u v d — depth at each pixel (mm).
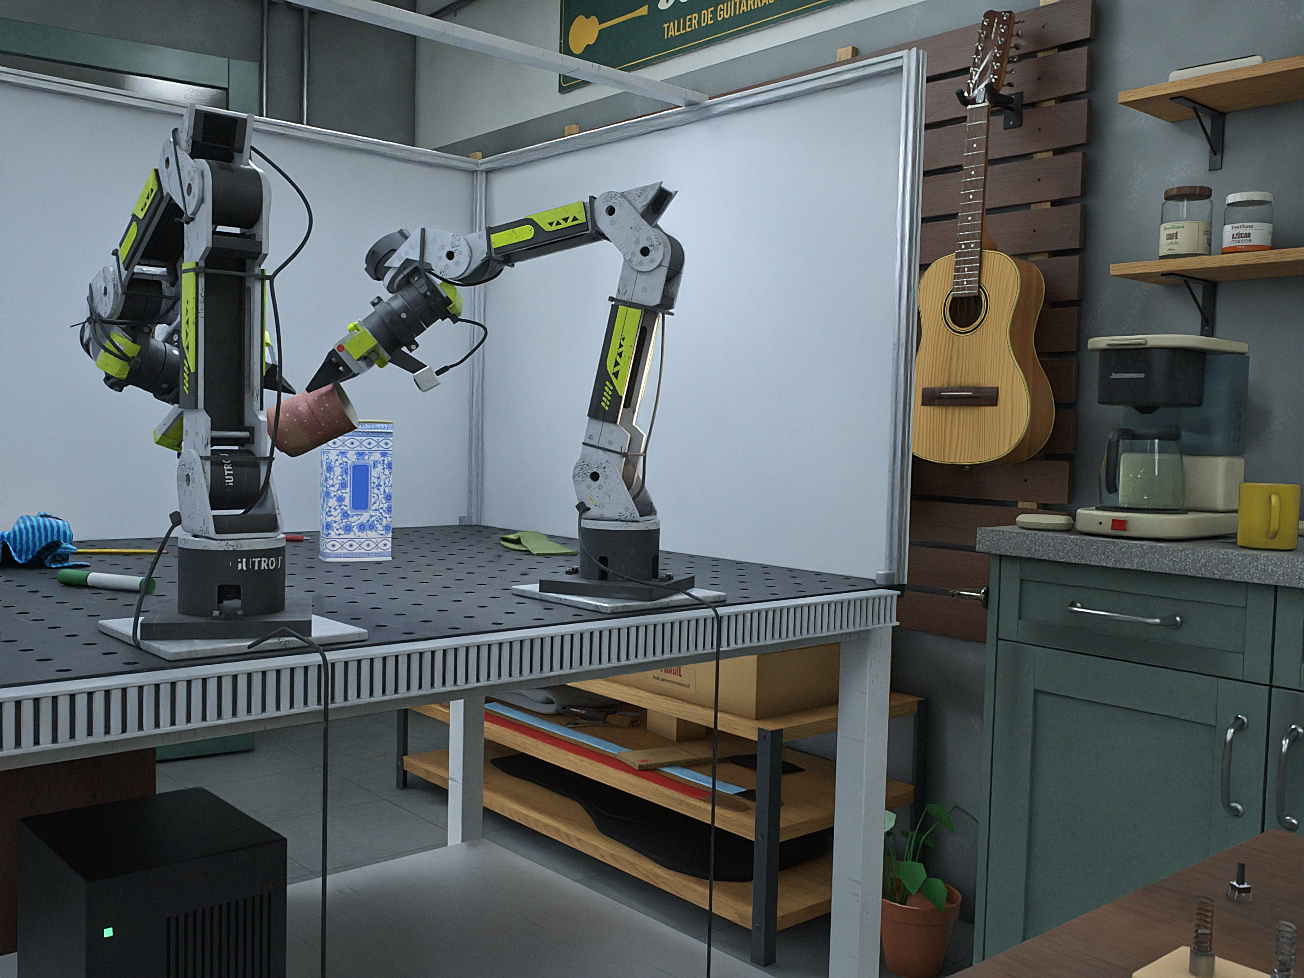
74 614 1224
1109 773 1891
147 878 1363
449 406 2356
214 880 1415
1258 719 1711
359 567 1670
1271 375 2133
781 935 2541
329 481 1721
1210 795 1772
